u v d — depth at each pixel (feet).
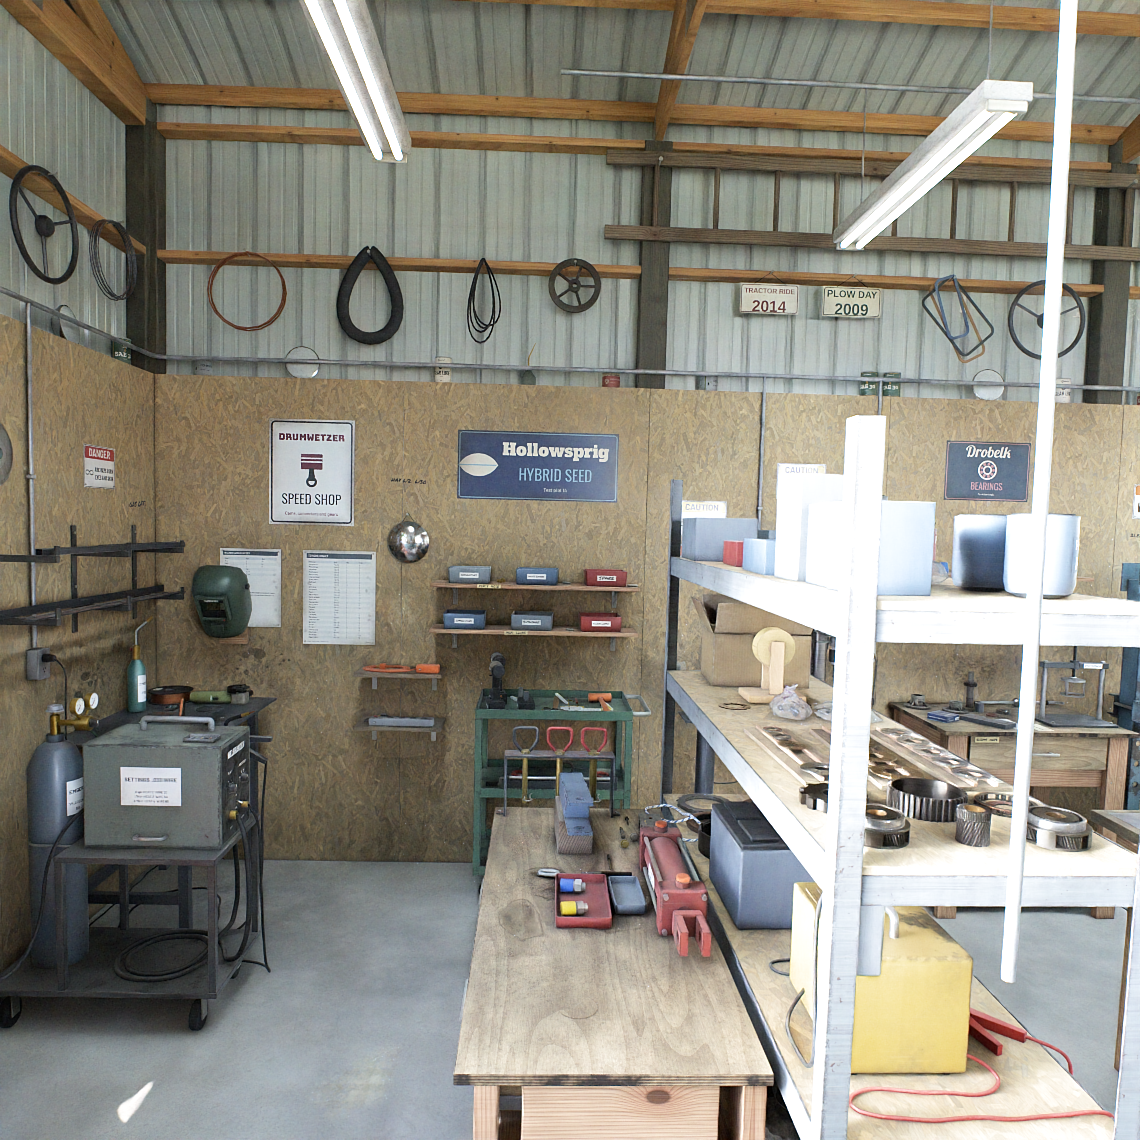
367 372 13.581
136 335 12.978
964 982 4.098
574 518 13.413
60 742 9.288
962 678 13.818
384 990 9.938
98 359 11.372
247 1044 8.831
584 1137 4.246
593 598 13.516
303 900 12.239
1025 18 11.476
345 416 13.176
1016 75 12.658
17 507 9.674
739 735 5.839
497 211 13.474
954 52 12.297
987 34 11.987
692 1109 4.254
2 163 9.603
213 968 8.858
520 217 13.485
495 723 13.609
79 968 9.276
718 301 13.698
